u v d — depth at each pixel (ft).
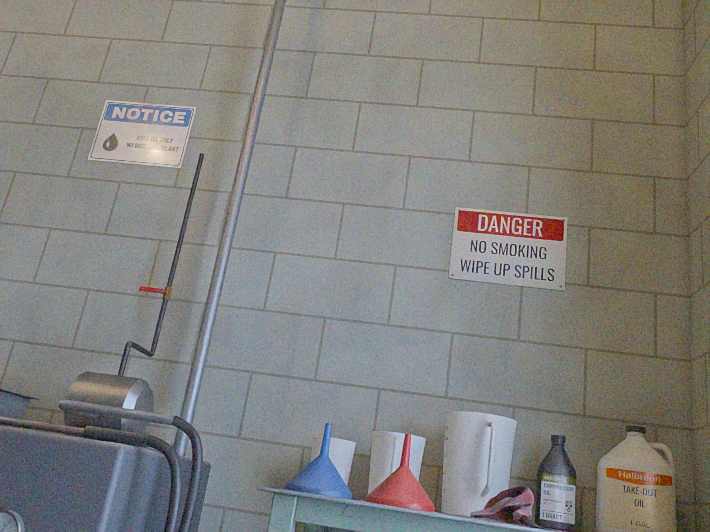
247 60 7.958
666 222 6.804
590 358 6.397
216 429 6.470
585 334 6.480
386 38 7.895
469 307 6.674
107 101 7.919
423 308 6.711
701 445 5.869
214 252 7.124
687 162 6.978
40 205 7.511
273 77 7.841
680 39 7.541
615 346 6.416
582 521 5.908
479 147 7.286
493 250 6.850
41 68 8.183
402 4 8.047
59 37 8.328
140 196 7.440
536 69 7.566
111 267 7.168
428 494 6.098
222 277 6.556
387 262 6.915
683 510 5.871
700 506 5.754
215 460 6.369
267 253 7.067
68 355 6.864
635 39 7.593
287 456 6.324
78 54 8.209
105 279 7.125
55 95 8.023
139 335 6.872
